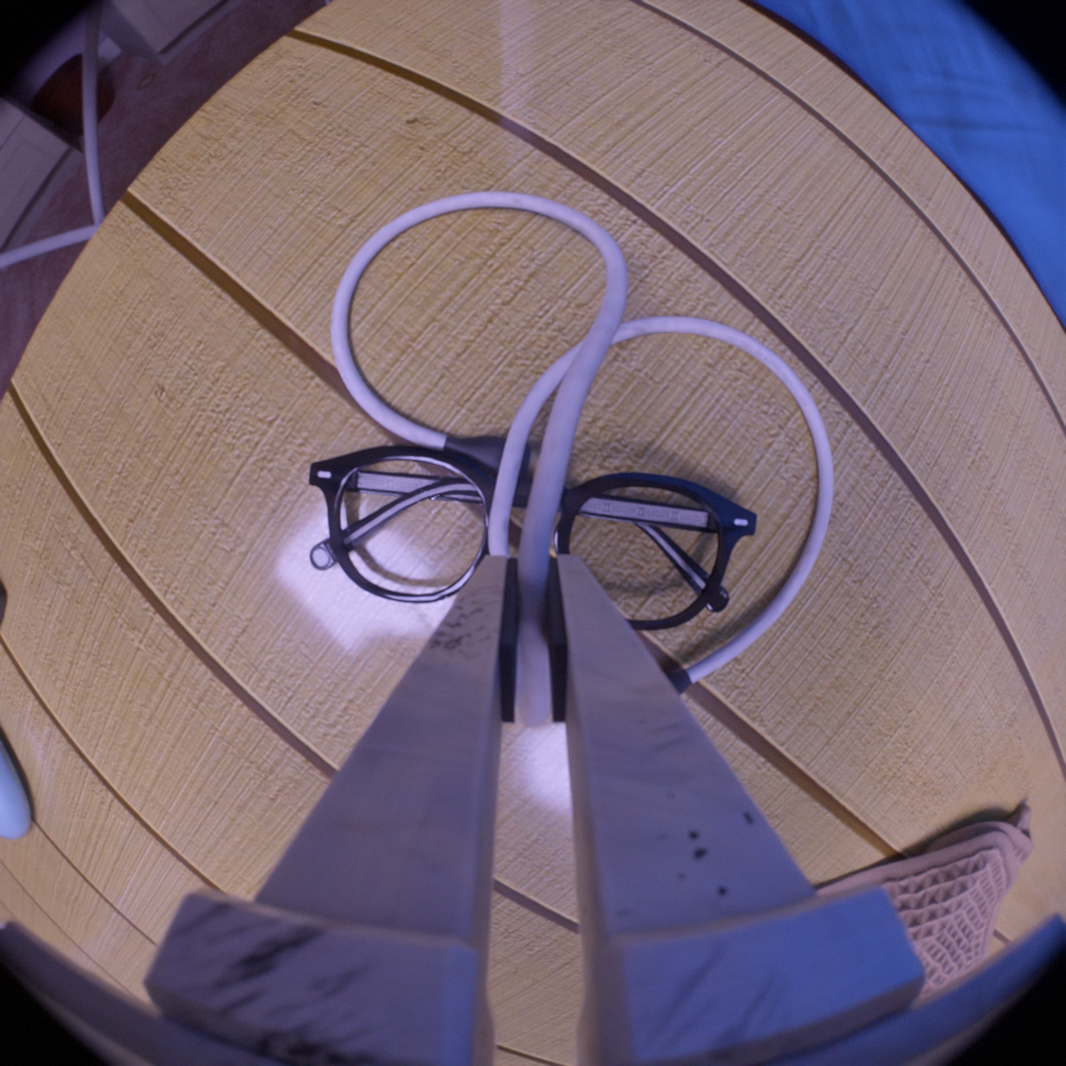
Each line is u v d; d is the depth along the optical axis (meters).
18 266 0.946
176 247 0.154
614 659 0.064
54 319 0.155
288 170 0.153
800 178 0.153
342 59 0.149
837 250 0.155
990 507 0.161
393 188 0.154
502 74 0.151
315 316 0.157
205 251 0.155
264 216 0.154
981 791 0.170
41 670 0.165
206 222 0.154
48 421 0.158
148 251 0.154
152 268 0.155
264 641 0.164
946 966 0.140
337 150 0.153
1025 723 0.168
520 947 0.172
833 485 0.161
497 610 0.078
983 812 0.171
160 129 0.928
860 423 0.159
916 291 0.156
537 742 0.166
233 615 0.163
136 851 0.171
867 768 0.168
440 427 0.160
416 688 0.058
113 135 0.922
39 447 0.159
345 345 0.153
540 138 0.153
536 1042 0.178
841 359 0.158
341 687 0.165
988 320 0.156
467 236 0.156
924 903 0.144
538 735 0.166
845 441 0.160
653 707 0.054
